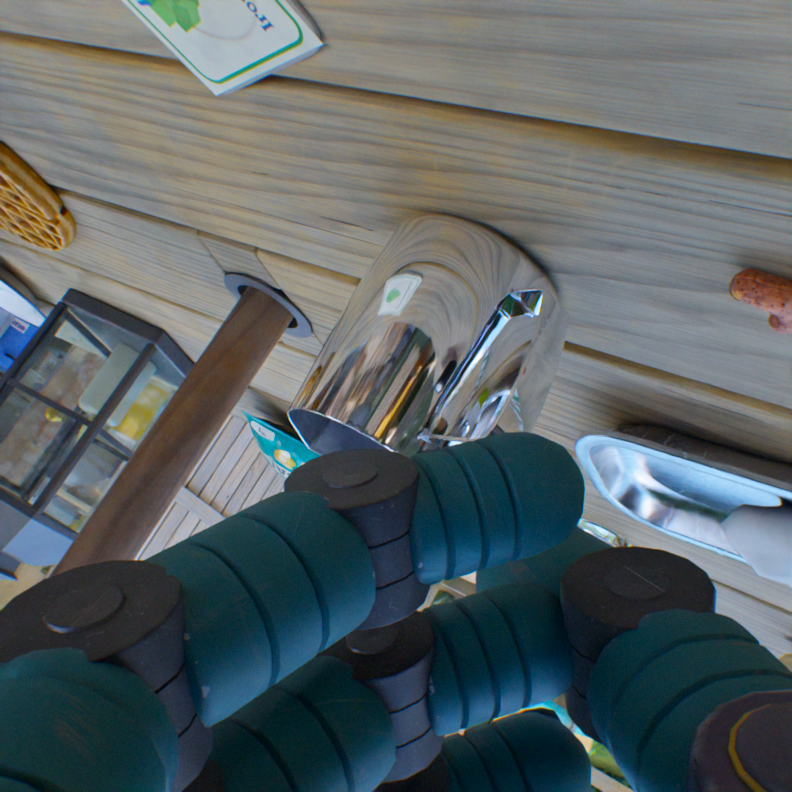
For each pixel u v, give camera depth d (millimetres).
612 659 165
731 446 425
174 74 394
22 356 862
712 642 159
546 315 333
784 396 360
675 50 236
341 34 304
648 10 229
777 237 279
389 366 343
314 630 143
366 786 162
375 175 377
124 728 110
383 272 367
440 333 346
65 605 128
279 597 138
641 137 282
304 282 534
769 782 124
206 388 566
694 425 426
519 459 167
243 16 321
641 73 249
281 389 804
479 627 179
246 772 147
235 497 4136
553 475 167
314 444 417
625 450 485
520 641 178
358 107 340
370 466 165
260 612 137
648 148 279
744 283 294
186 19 342
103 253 715
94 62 424
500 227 361
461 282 352
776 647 692
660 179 284
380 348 347
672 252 315
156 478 549
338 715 159
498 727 204
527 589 189
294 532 146
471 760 193
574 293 376
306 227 462
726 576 604
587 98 269
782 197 263
